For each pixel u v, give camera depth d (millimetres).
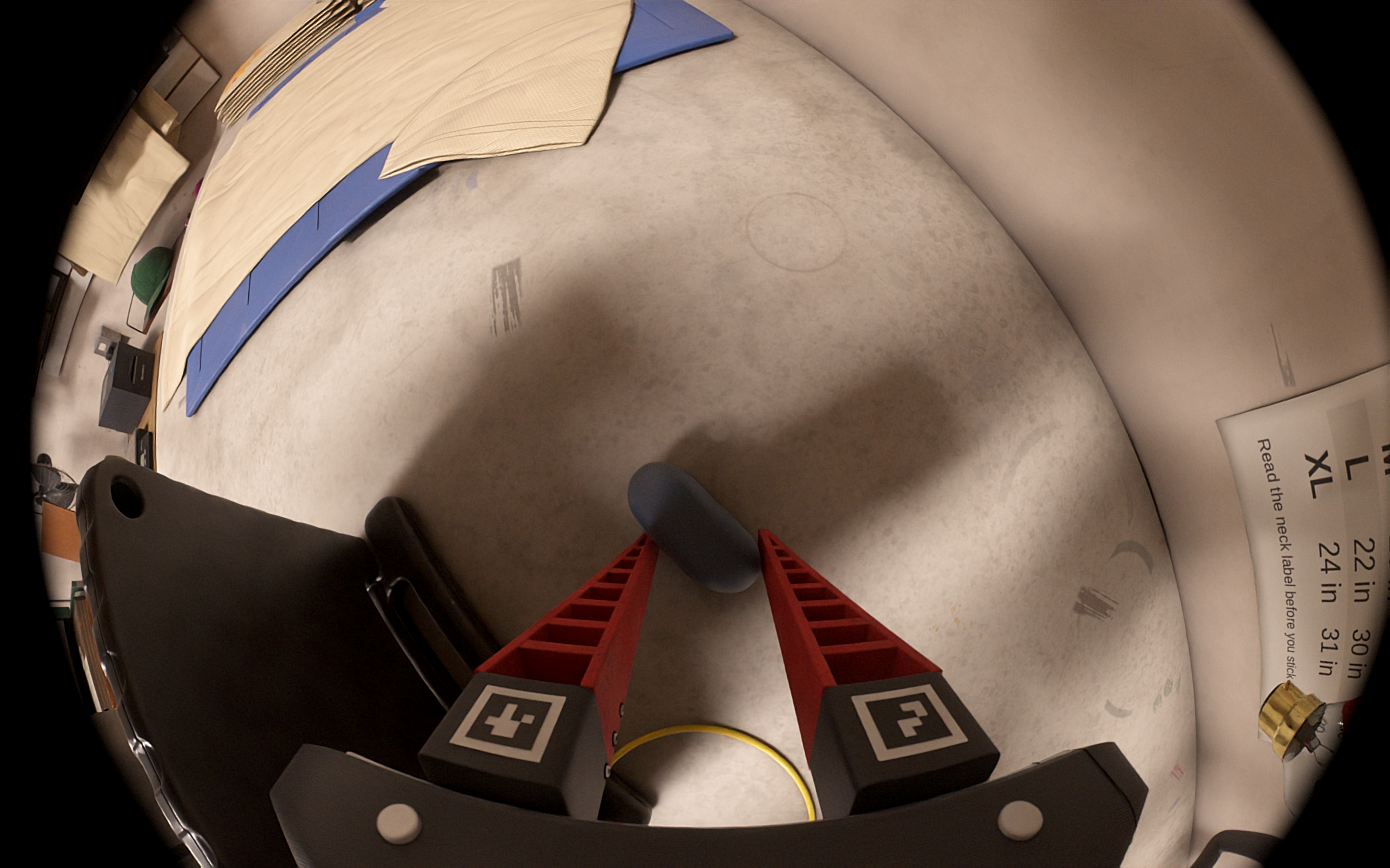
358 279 207
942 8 138
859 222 209
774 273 203
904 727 51
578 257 205
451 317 200
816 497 185
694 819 159
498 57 224
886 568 180
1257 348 87
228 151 266
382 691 112
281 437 190
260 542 93
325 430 191
